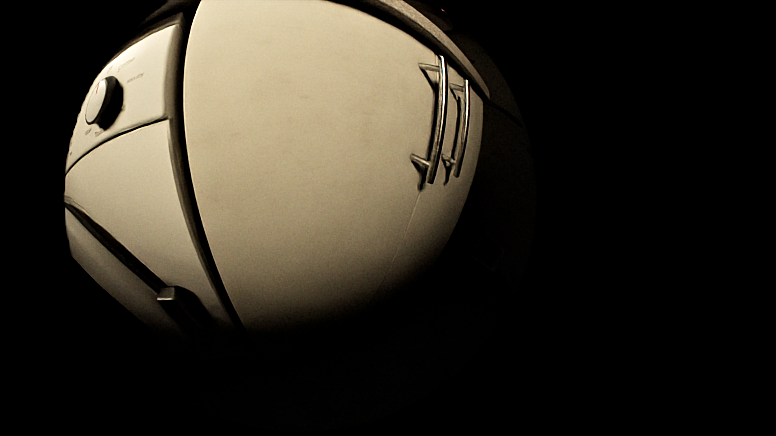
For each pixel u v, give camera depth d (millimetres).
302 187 192
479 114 283
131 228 156
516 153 444
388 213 268
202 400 222
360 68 153
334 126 174
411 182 258
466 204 962
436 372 293
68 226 56
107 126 95
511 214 552
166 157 146
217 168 152
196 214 242
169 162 150
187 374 338
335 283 305
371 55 148
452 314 566
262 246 209
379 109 182
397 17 117
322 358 512
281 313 295
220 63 113
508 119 430
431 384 226
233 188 166
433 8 273
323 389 384
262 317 283
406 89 181
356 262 296
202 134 135
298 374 449
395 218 282
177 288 217
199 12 75
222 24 93
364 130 187
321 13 112
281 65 131
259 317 280
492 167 704
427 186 283
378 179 227
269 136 157
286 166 176
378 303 467
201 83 115
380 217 264
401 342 526
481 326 376
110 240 149
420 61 167
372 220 260
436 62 175
